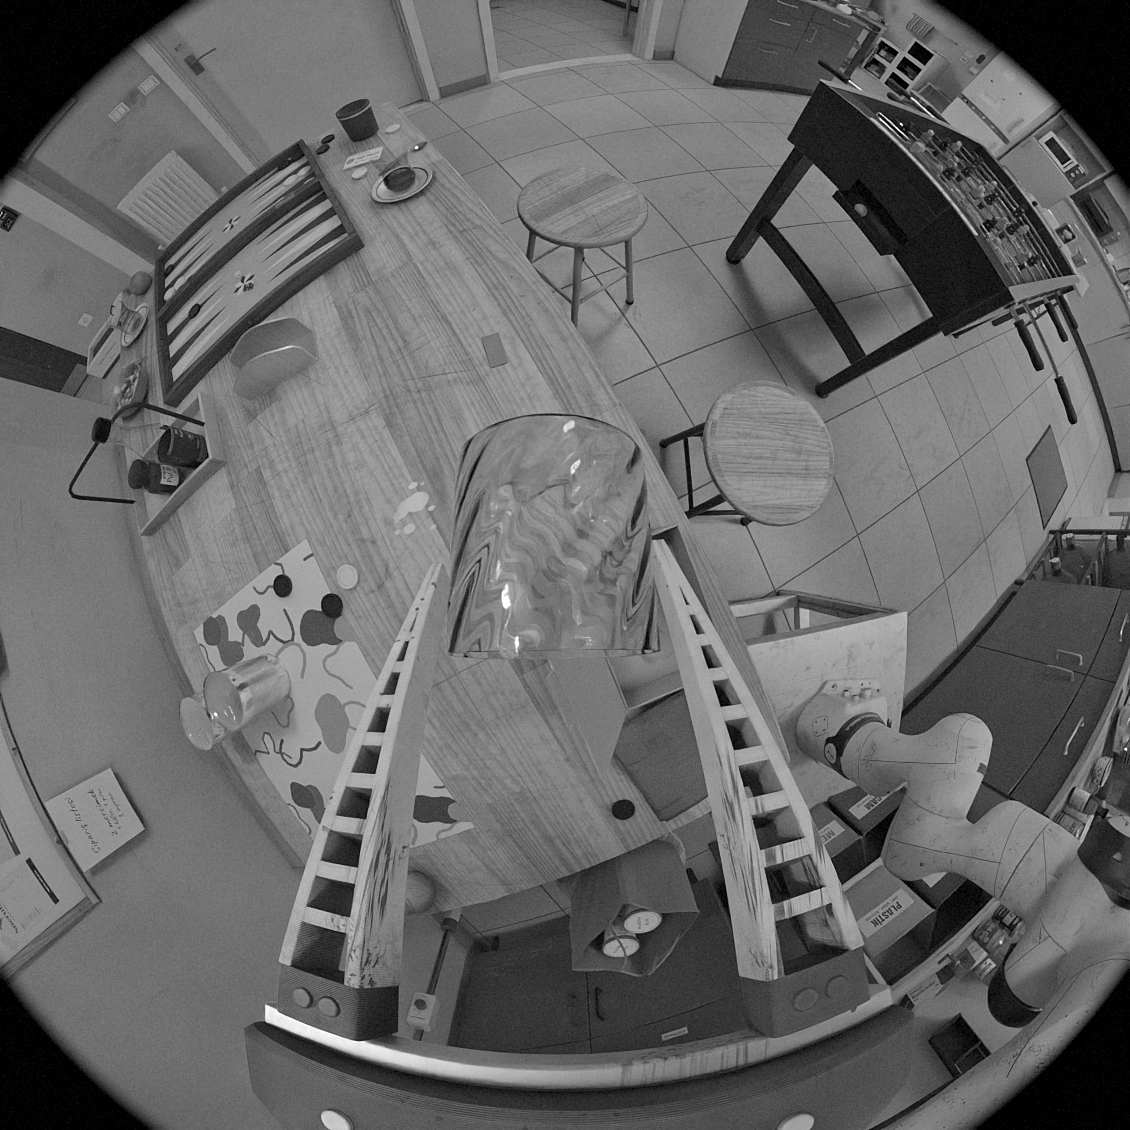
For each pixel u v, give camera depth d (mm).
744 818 63
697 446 1210
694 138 1106
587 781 501
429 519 479
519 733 496
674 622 110
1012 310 389
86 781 373
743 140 1100
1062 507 1212
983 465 1205
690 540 481
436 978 763
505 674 491
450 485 477
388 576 483
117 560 722
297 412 469
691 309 1178
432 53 735
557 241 736
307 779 501
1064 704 568
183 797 651
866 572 1236
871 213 557
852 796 1157
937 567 1235
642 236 1157
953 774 323
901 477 1213
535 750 498
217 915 520
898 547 1230
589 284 1173
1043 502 1206
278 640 487
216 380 463
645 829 506
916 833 338
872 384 1190
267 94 550
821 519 1224
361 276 455
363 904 55
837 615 904
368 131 410
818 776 700
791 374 1192
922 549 1231
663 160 1123
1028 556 1231
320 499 477
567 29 993
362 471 475
